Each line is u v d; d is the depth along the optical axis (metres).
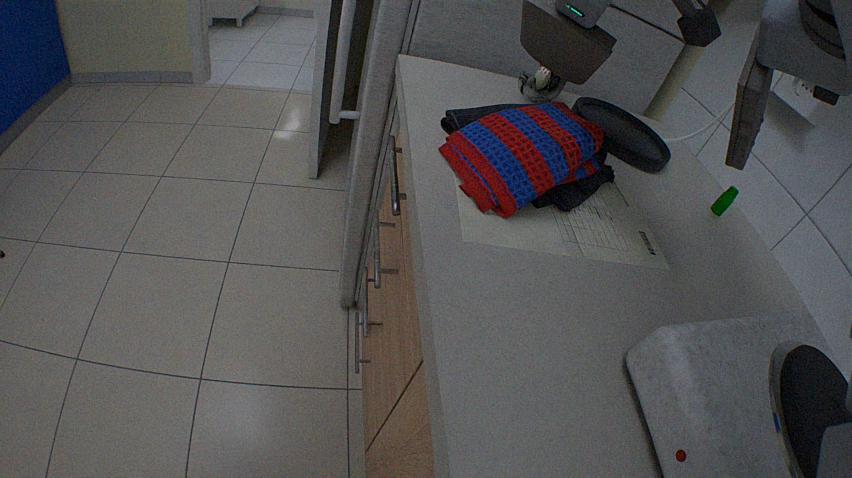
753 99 0.213
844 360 0.304
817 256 0.371
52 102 1.566
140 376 0.875
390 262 0.622
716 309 0.320
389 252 0.642
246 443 0.856
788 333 0.230
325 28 1.121
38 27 1.239
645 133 0.560
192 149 1.577
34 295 0.887
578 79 0.399
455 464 0.180
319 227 1.445
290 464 0.852
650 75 0.642
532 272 0.293
